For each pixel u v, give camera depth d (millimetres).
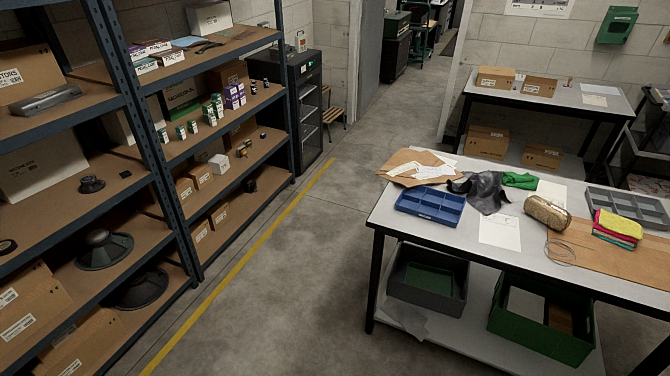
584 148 3115
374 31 3988
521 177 1647
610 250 1317
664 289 1181
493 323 1748
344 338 1943
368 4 3512
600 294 1177
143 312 1927
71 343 1610
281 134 2782
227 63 2469
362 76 3857
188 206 2057
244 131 2670
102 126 1861
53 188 1553
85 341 1628
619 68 2791
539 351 1702
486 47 3073
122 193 1552
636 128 2924
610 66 2806
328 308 2092
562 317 1759
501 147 3034
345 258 2408
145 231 1887
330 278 2270
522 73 3070
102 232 1724
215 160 2294
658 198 1581
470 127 3225
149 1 1929
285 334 1958
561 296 1817
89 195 1517
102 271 1670
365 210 2820
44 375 1503
